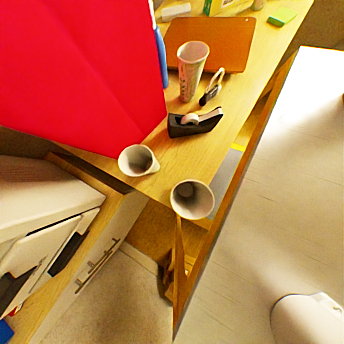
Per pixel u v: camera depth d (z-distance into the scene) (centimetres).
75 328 41.0
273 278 17.7
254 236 19.2
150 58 14.2
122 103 15.6
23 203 15.0
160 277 75.0
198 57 21.0
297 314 15.2
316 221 18.6
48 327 34.0
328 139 21.2
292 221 19.1
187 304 18.7
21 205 14.5
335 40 67.3
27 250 14.6
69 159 36.2
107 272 63.6
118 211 32.6
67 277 26.0
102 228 27.9
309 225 18.6
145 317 52.8
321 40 69.6
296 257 17.9
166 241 87.0
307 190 19.8
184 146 26.4
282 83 25.8
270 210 19.8
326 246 17.8
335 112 22.1
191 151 26.0
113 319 47.5
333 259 17.3
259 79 27.9
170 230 88.4
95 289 54.1
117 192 29.0
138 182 25.9
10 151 27.6
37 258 17.0
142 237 89.8
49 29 7.1
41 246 16.4
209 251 20.3
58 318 38.9
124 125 18.9
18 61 6.9
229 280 18.3
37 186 19.5
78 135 13.4
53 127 10.8
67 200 19.7
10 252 13.0
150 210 93.6
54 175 25.9
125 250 82.5
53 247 19.0
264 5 32.1
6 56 6.5
